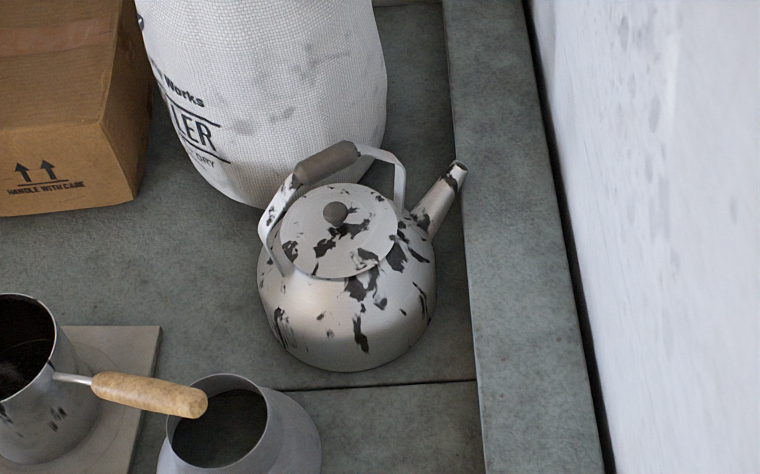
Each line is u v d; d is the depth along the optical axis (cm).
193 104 89.8
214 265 99.6
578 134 81.1
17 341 88.3
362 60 90.2
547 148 93.7
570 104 84.4
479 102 98.2
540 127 95.4
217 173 97.8
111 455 85.8
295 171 77.2
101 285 99.1
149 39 89.8
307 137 90.6
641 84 57.3
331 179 97.1
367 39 90.7
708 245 45.8
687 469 52.2
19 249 103.0
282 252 86.4
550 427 75.3
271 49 82.3
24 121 95.2
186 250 101.2
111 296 98.2
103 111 96.0
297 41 82.3
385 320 85.3
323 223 85.4
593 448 74.0
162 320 95.9
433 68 115.7
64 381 78.4
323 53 85.6
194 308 96.5
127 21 107.3
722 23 41.7
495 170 92.3
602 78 69.2
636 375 63.9
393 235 84.9
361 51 89.6
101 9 105.9
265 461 78.4
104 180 101.6
